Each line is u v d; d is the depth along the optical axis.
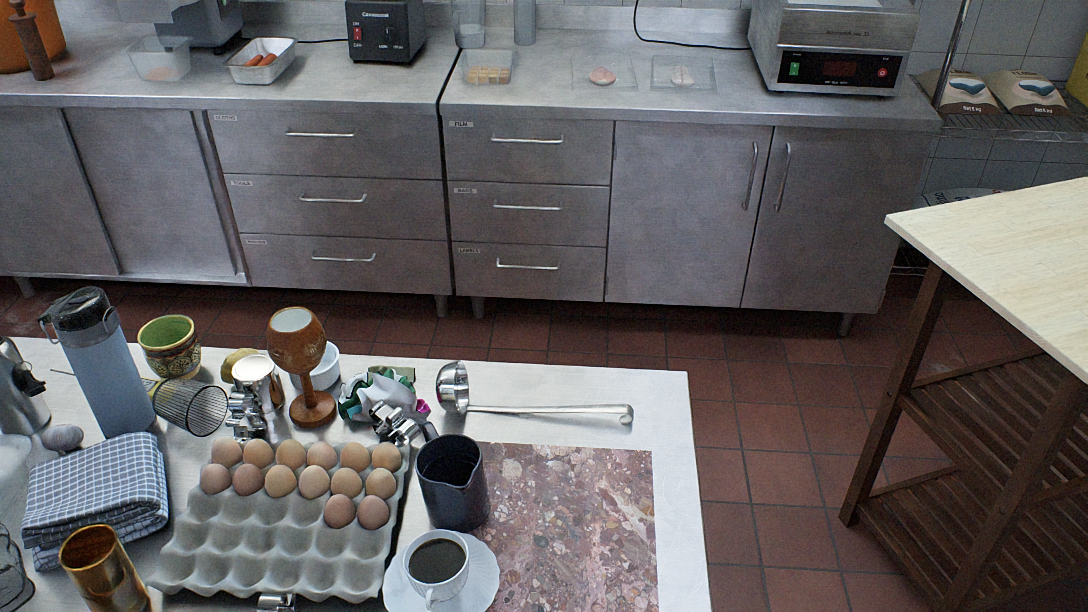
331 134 2.311
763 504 2.172
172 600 1.002
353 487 1.095
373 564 1.015
